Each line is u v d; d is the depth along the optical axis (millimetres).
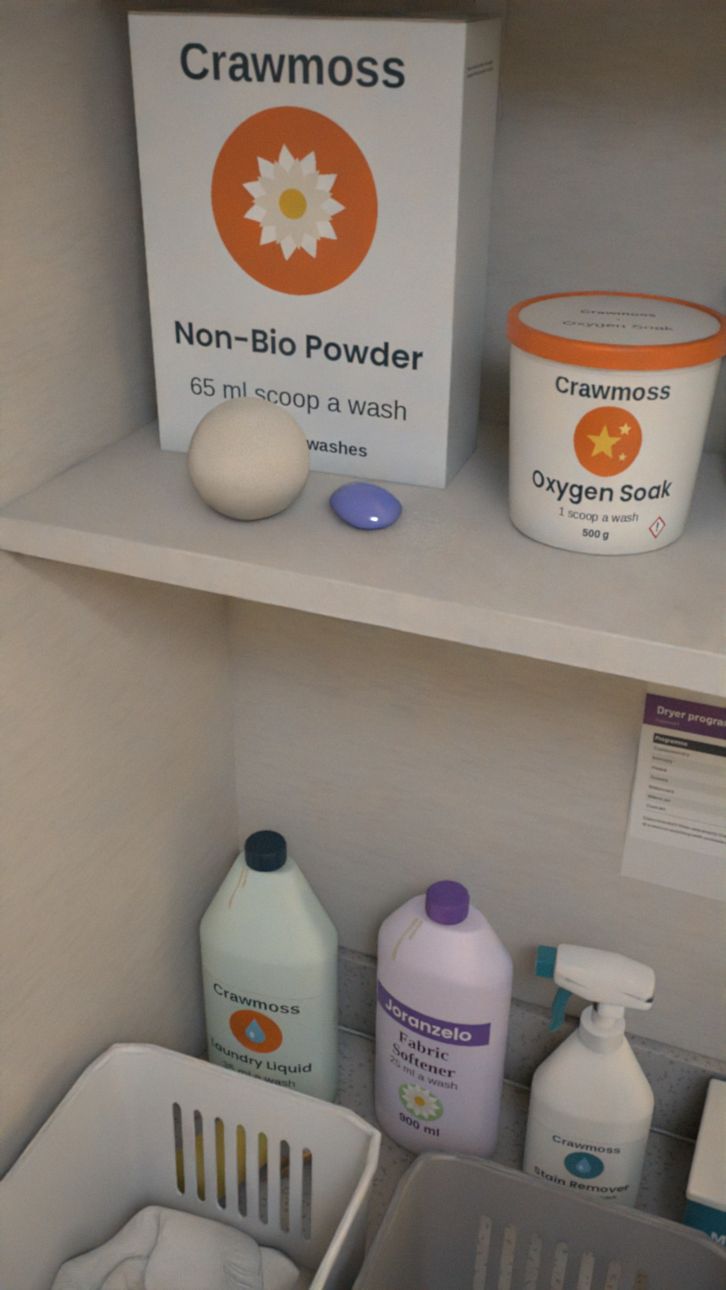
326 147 665
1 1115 844
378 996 1005
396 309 695
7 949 810
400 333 700
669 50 702
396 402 721
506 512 709
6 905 798
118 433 810
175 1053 914
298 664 1011
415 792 1025
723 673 570
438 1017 958
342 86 648
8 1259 830
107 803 894
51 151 690
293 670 1016
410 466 737
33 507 710
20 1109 866
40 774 805
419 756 1006
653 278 763
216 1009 1046
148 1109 947
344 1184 899
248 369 743
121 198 761
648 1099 946
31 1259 858
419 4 742
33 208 685
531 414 640
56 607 784
